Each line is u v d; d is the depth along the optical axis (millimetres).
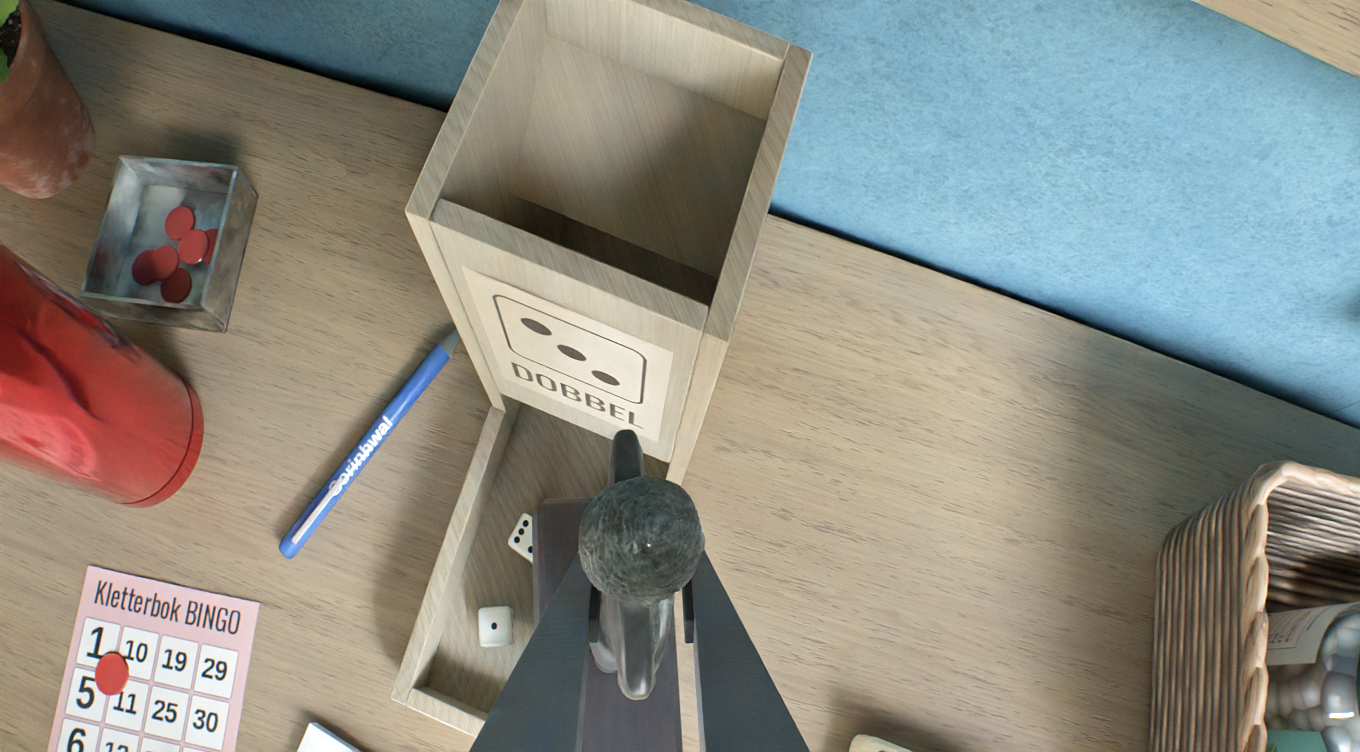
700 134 284
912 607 423
